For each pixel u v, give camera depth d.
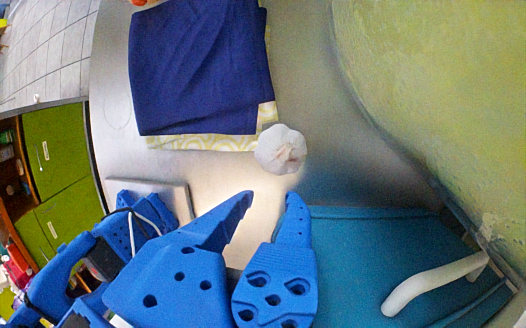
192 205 0.234
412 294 0.071
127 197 0.211
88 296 0.082
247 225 0.241
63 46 0.782
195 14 0.148
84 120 0.929
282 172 0.175
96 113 0.192
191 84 0.174
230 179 0.219
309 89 0.184
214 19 0.151
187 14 0.148
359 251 0.145
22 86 0.833
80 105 0.863
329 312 0.090
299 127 0.197
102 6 0.137
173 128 0.188
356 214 0.198
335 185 0.219
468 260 0.074
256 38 0.159
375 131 0.195
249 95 0.177
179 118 0.180
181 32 0.154
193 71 0.169
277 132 0.168
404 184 0.217
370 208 0.221
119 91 0.184
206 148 0.198
